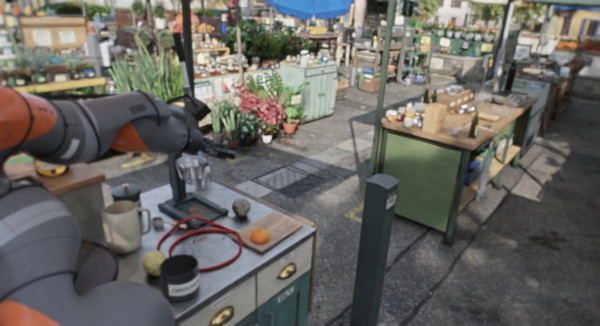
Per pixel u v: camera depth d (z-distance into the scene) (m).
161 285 1.185
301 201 3.778
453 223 3.180
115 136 0.910
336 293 2.630
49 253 0.612
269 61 6.059
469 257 3.095
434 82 10.009
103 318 0.594
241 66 5.284
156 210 1.655
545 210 3.908
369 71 8.678
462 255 3.116
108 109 0.895
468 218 3.667
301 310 1.712
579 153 5.587
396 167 3.341
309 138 5.464
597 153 5.637
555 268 3.029
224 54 5.707
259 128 4.976
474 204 3.935
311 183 4.164
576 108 8.280
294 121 5.604
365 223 2.071
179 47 1.503
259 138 5.343
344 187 4.113
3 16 4.855
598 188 4.490
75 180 1.330
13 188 0.634
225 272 1.317
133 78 4.482
